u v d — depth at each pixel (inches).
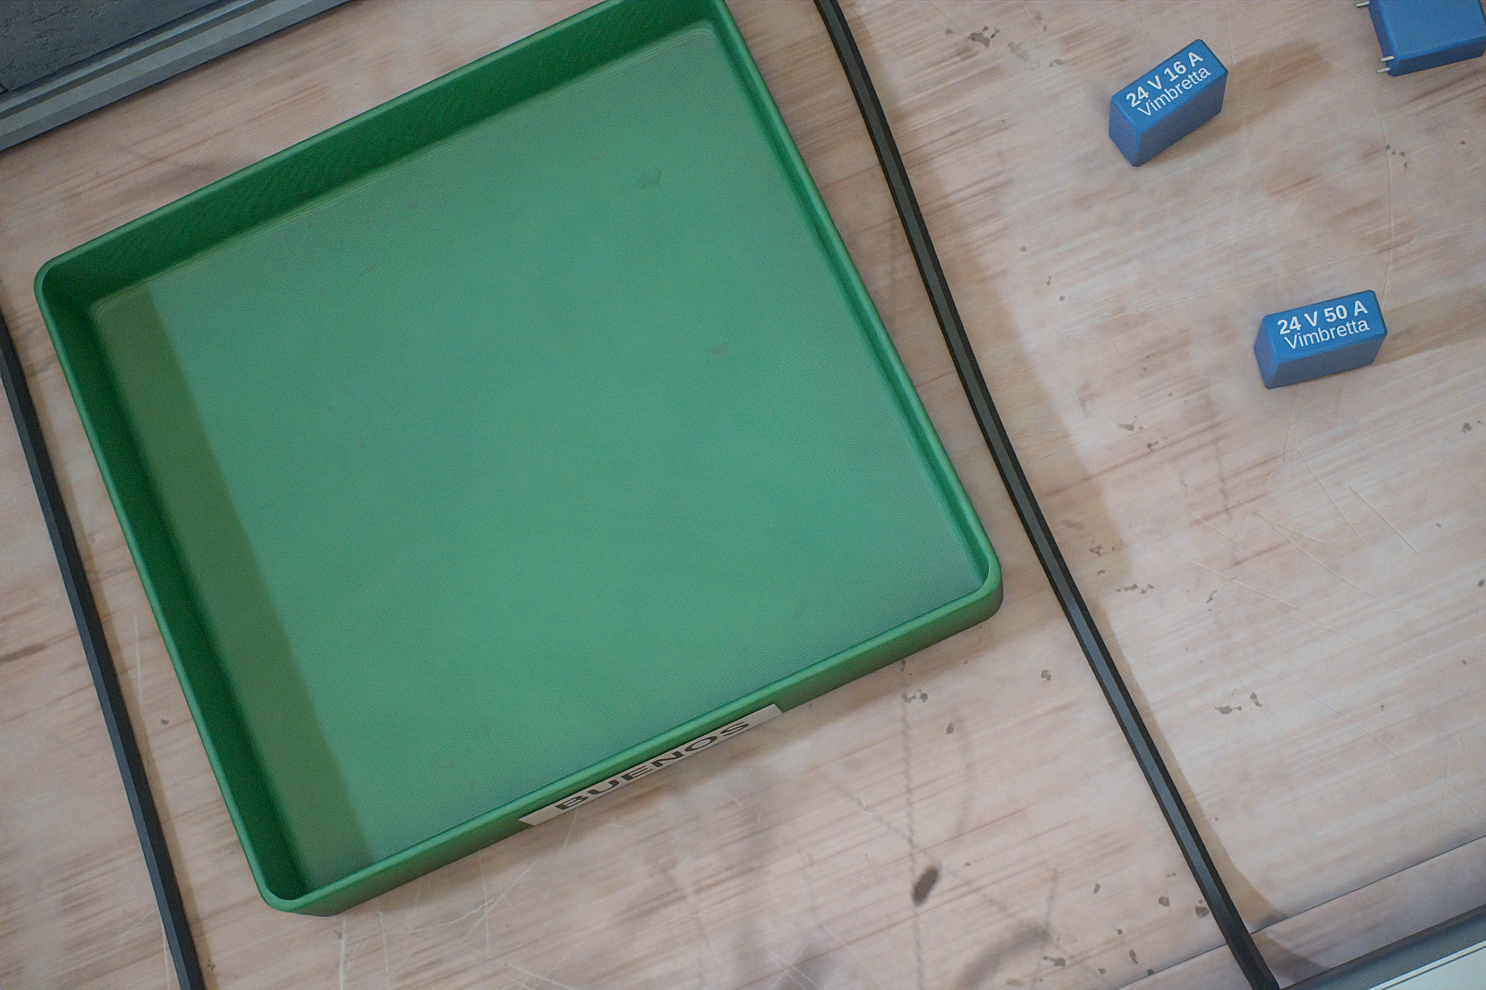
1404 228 23.54
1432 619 22.60
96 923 23.56
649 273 24.29
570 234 24.50
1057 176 24.13
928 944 22.48
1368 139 23.81
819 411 23.71
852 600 23.21
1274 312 23.51
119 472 23.50
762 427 23.75
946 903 22.55
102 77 25.24
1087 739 22.75
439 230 24.70
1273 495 23.08
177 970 23.10
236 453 24.40
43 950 23.57
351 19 25.58
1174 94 22.97
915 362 23.86
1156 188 23.97
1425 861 21.65
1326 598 22.77
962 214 24.17
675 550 23.56
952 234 24.13
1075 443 23.45
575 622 23.52
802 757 23.06
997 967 22.35
